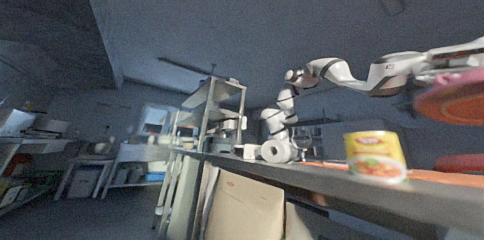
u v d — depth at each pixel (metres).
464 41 1.428
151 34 1.614
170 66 2.254
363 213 0.371
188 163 1.159
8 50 1.389
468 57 0.318
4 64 1.442
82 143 2.286
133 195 2.084
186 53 1.907
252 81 2.567
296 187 0.531
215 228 0.580
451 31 1.329
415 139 1.663
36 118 2.119
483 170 0.395
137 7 1.301
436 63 0.369
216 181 0.845
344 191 0.235
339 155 1.649
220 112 0.976
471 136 1.388
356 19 1.275
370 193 0.210
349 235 0.310
